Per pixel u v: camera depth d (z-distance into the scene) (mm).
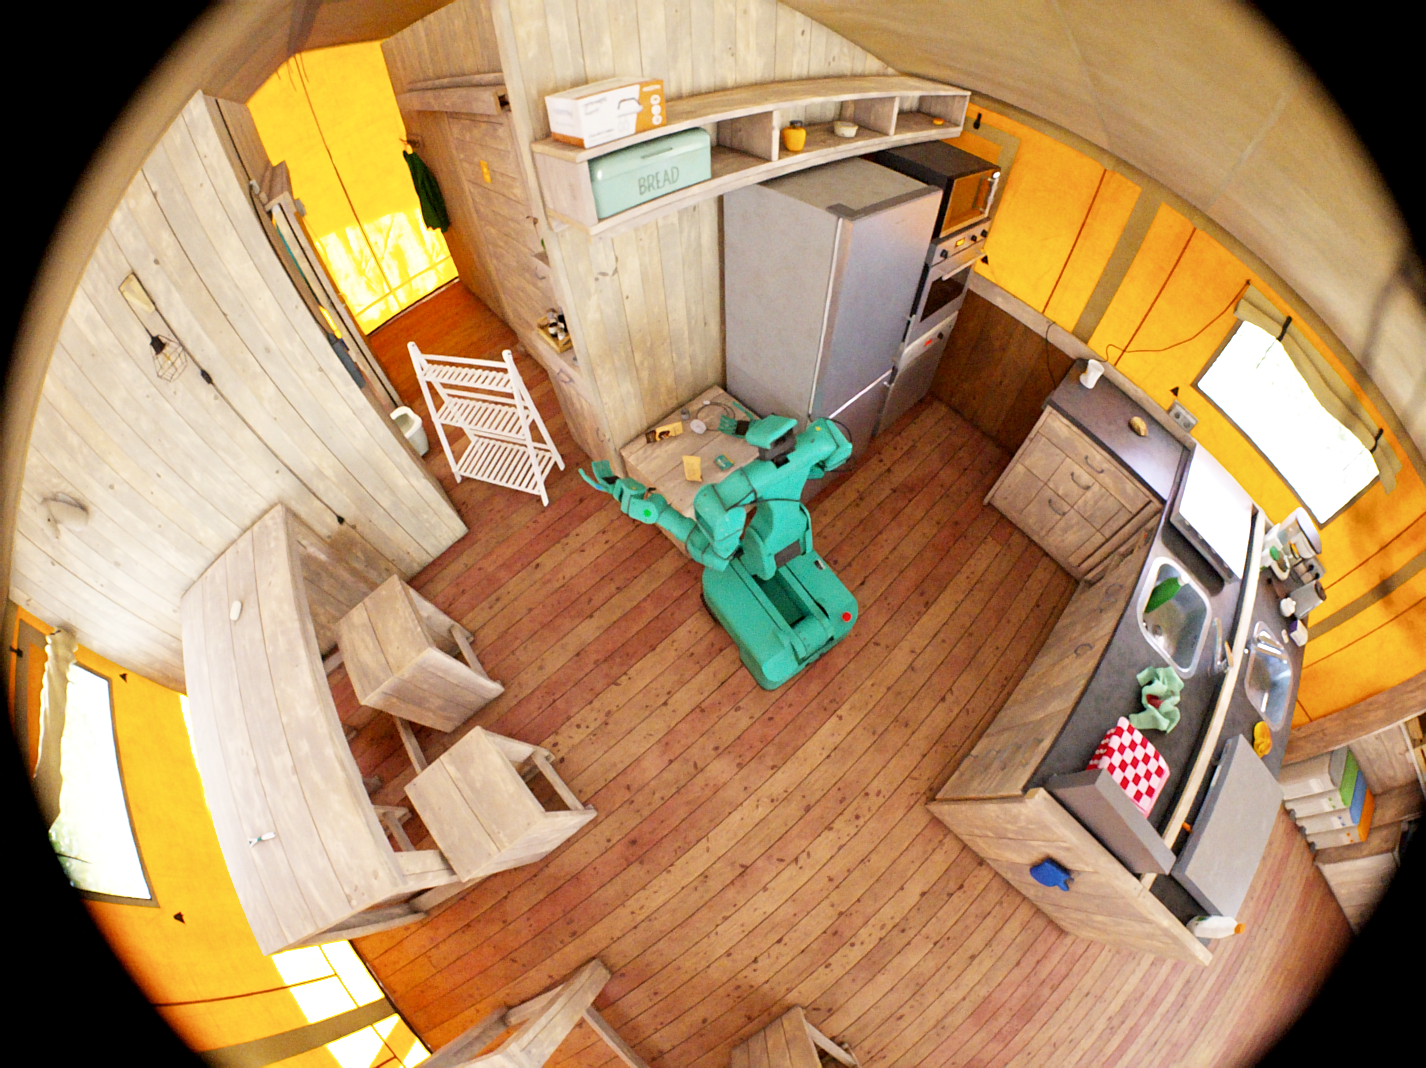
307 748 1115
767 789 2096
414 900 1707
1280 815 1620
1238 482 1759
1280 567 1511
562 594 2556
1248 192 658
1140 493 1862
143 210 501
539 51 824
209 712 1116
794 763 2152
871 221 1349
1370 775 1085
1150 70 485
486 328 3678
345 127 2248
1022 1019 1398
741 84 1287
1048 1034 1313
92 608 872
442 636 2238
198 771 1334
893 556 2656
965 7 686
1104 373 2111
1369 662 1156
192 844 1001
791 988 1622
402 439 2271
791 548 1841
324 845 975
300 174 2237
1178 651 1516
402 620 1695
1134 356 1967
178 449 1083
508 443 3055
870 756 2157
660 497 1756
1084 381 2052
